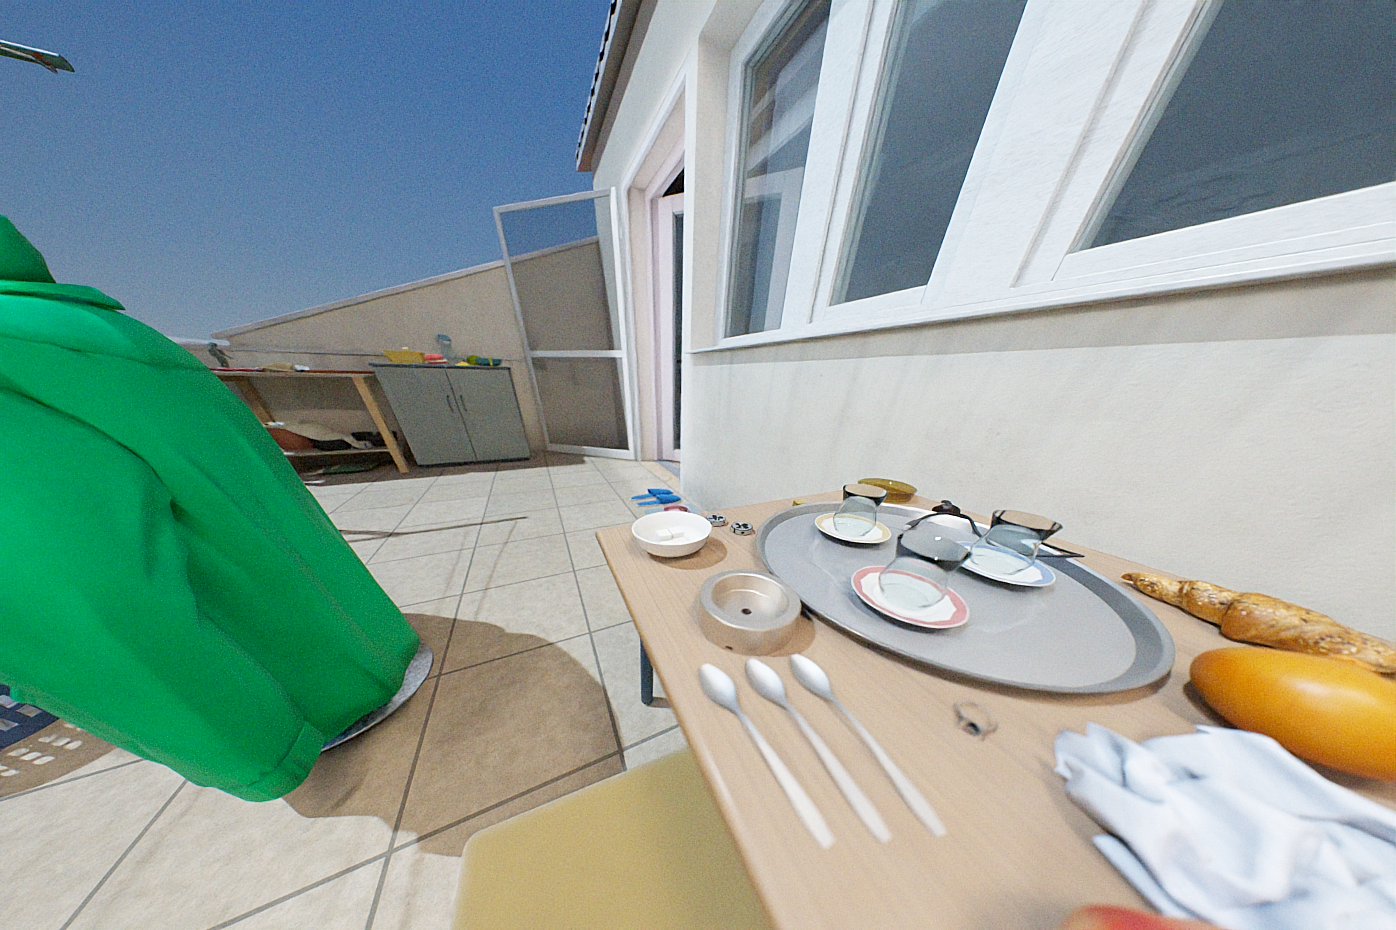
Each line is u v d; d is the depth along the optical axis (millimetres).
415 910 409
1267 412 337
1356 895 118
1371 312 287
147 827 478
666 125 1330
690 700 218
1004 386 518
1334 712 169
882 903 135
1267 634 263
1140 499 421
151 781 531
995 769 182
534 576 1091
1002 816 162
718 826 299
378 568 1117
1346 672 177
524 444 2421
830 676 237
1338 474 313
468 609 932
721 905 254
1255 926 123
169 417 325
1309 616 256
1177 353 376
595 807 310
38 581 232
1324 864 131
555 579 1077
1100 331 422
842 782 170
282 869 441
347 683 493
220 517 354
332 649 469
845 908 133
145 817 489
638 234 1891
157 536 295
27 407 242
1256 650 202
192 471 332
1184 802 151
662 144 1439
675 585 337
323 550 492
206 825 481
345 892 422
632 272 1973
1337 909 114
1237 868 129
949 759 187
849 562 381
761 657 252
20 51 792
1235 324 342
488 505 1670
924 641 267
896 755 188
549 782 541
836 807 165
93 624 247
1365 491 304
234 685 319
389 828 482
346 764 560
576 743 599
